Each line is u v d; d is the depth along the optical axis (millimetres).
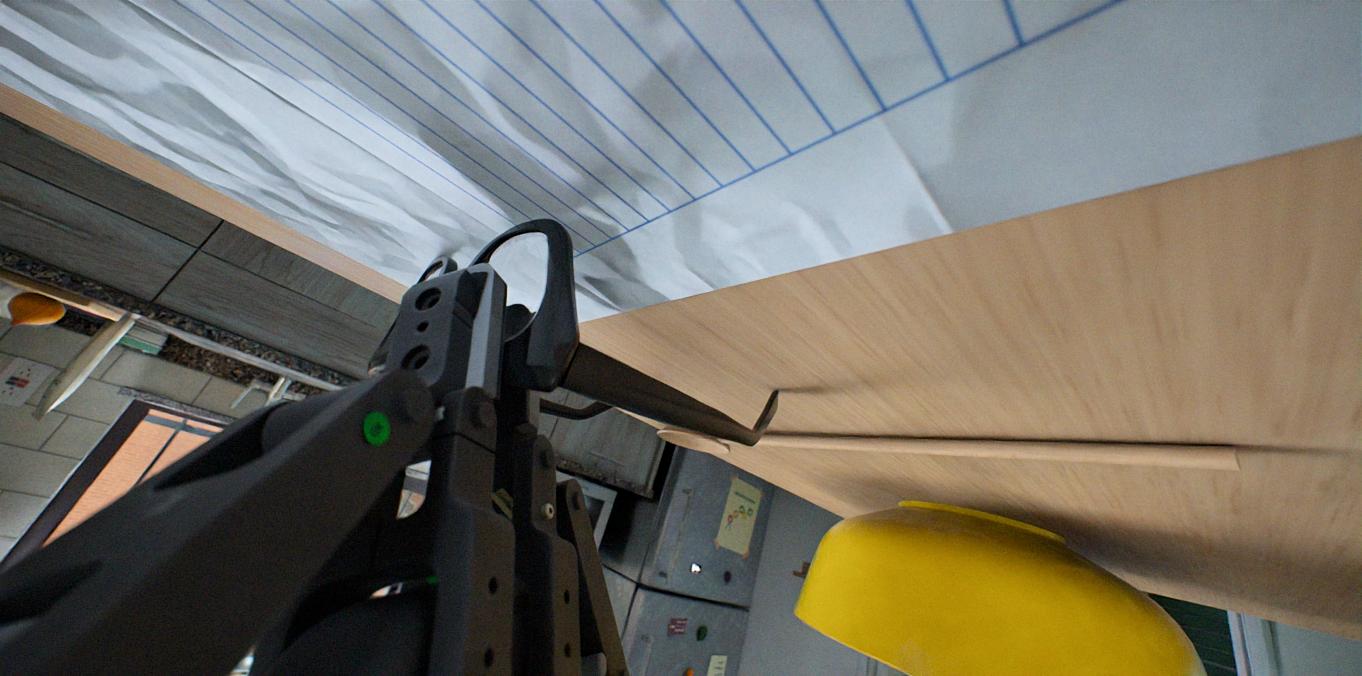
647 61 75
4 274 880
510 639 70
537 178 114
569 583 93
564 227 132
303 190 162
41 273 857
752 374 197
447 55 87
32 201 883
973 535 276
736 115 80
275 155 144
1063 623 229
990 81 63
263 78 110
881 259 103
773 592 2162
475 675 61
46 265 861
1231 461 129
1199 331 94
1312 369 94
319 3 85
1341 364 91
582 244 137
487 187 125
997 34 57
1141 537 247
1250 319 87
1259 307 84
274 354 1064
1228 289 82
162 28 105
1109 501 209
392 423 65
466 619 62
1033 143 69
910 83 66
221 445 61
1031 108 64
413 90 98
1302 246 71
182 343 1376
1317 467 128
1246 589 283
